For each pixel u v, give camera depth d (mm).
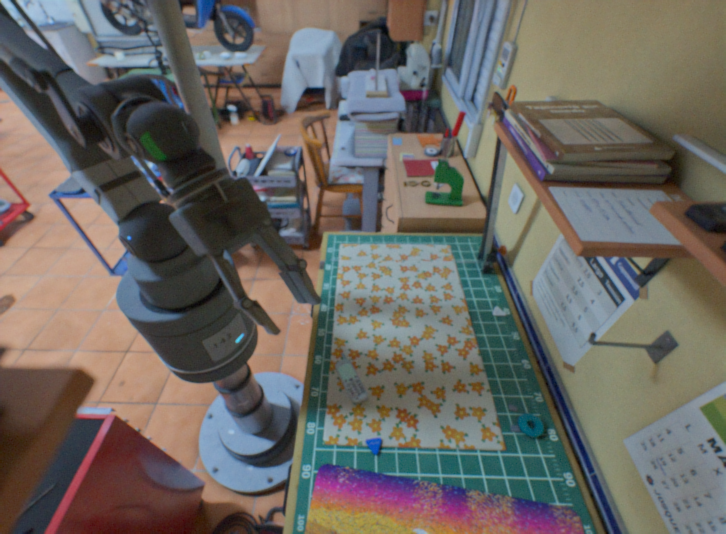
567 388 929
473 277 1281
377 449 853
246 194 489
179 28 657
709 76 560
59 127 661
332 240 1442
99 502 837
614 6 775
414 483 803
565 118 700
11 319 2223
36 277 2494
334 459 843
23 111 677
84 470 799
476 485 801
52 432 178
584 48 878
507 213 1324
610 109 733
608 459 773
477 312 1163
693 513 570
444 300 1201
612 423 763
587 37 867
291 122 4483
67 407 186
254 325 1095
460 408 929
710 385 552
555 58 1009
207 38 4958
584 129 661
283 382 1845
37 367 196
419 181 1646
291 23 4798
